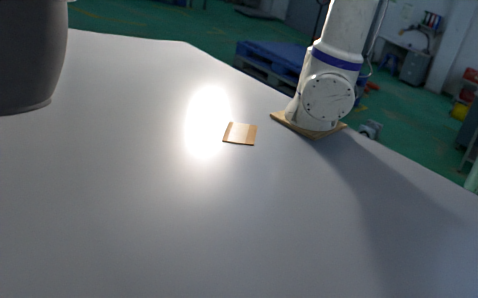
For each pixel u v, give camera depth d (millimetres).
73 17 3475
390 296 579
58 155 670
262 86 1320
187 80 1114
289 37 6477
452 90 6614
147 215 571
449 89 6633
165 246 528
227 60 3811
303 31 7575
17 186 607
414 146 3379
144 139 750
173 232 551
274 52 3213
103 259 507
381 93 4956
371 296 565
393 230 759
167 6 5239
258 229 613
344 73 867
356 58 875
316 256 605
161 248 524
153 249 522
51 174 630
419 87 6516
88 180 623
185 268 503
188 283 487
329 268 589
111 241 528
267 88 1319
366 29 868
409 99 5247
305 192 773
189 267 506
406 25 6721
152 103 902
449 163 3295
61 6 733
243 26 5901
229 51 4170
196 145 788
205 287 486
